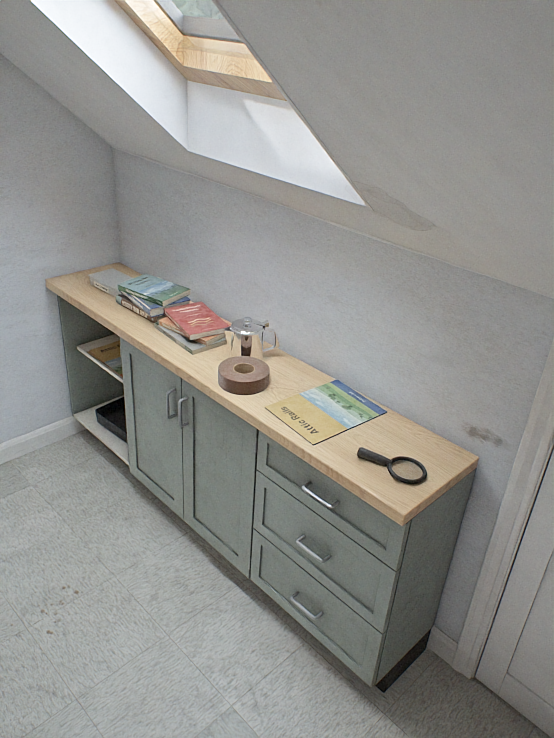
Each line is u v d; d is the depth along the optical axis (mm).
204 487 2067
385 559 1518
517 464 1523
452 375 1597
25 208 2258
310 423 1671
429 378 1652
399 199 1302
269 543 1876
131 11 1537
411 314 1629
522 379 1459
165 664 1869
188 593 2093
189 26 1628
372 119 1039
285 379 1867
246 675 1854
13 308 2378
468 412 1597
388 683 1827
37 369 2556
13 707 1735
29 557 2186
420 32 765
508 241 1200
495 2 655
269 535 1862
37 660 1857
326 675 1870
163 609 2033
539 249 1158
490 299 1453
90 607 2024
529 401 1464
